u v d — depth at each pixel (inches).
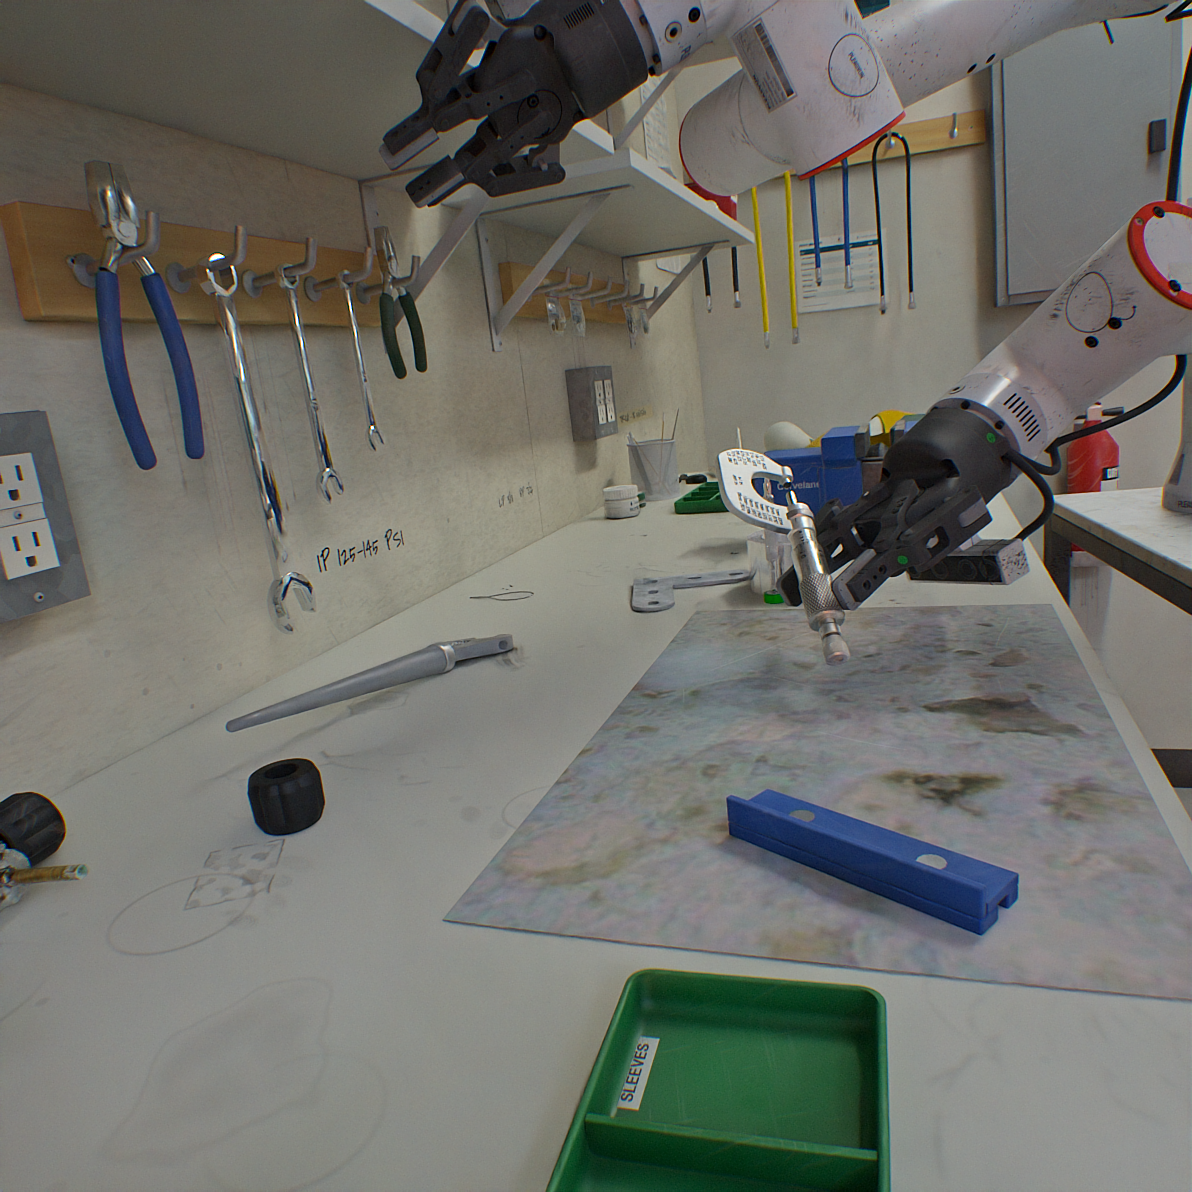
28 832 17.49
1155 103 68.08
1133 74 68.05
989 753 18.23
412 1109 10.76
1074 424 79.57
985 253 78.41
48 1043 12.61
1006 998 11.43
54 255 21.35
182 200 26.21
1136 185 69.99
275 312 29.00
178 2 18.06
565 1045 11.57
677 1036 11.29
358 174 33.77
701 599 33.33
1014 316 78.99
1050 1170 8.93
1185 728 83.24
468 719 23.77
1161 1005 10.94
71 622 22.47
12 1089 11.73
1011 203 73.27
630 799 18.11
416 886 15.84
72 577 20.81
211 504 27.16
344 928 14.78
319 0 18.86
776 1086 10.30
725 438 90.53
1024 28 27.82
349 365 34.03
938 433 23.01
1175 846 14.18
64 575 20.61
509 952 13.66
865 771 18.11
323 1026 12.43
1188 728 83.15
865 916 13.44
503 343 46.90
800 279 84.01
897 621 27.75
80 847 18.76
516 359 48.39
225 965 14.09
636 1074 10.72
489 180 23.35
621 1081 10.62
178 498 25.93
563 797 18.54
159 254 24.46
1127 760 17.20
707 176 27.34
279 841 18.09
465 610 35.86
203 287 24.29
